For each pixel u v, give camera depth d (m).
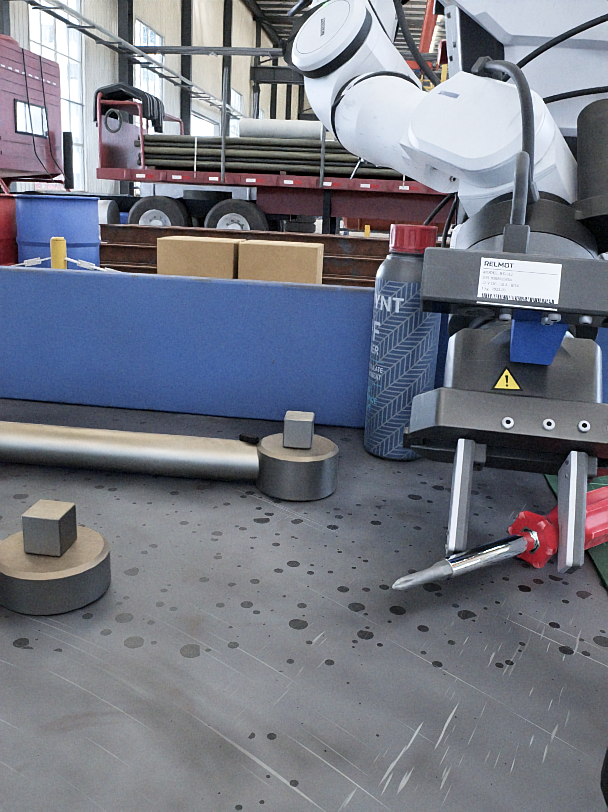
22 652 0.290
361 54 0.598
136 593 0.339
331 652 0.302
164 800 0.222
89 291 0.601
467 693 0.280
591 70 0.747
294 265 4.727
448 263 0.332
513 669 0.296
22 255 4.783
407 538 0.410
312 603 0.339
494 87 0.444
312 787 0.230
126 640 0.302
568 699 0.278
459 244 0.438
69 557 0.325
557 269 0.324
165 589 0.344
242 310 0.590
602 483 0.503
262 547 0.391
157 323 0.601
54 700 0.263
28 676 0.276
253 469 0.462
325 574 0.366
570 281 0.323
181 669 0.286
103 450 0.468
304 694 0.275
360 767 0.239
